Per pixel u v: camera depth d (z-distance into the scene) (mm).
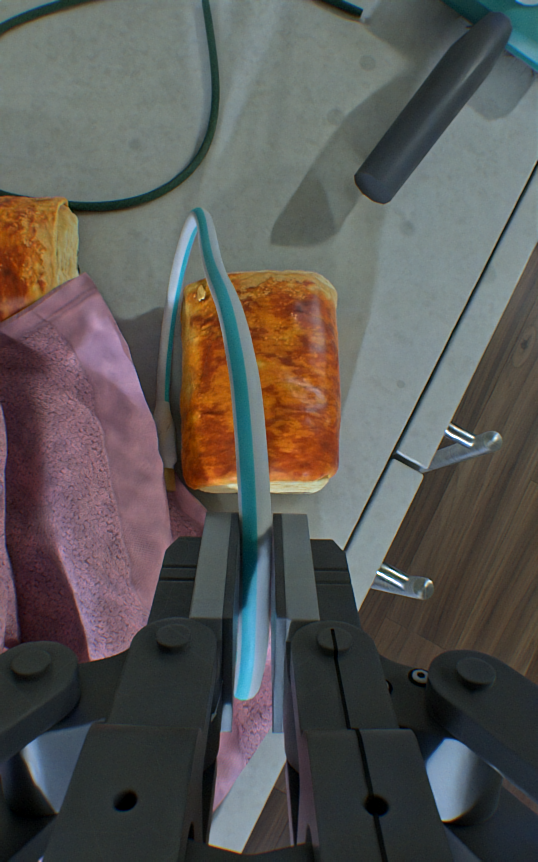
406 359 353
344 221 362
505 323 1298
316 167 366
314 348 299
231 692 110
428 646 1181
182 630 98
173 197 354
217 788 292
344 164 368
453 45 347
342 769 72
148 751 74
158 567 303
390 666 102
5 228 296
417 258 363
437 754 91
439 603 1196
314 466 296
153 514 301
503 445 1257
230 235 354
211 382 304
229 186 359
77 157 353
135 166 355
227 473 297
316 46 378
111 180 353
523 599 1212
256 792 312
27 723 86
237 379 141
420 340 355
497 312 364
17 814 94
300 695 89
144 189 354
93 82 361
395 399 348
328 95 374
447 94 338
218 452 299
